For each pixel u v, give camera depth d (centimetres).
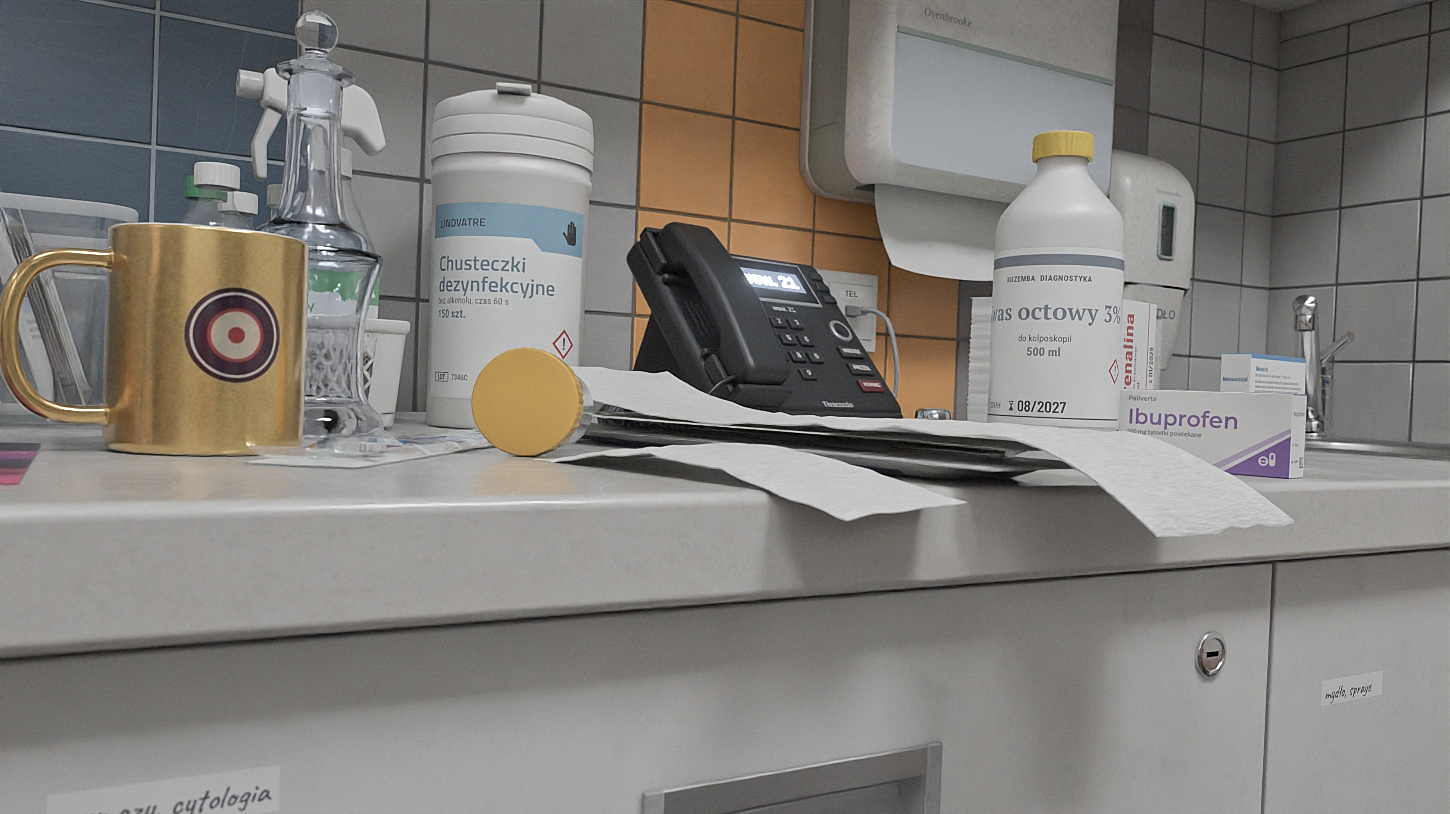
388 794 34.7
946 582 43.7
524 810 37.0
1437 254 130.9
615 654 38.5
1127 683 52.1
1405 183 134.4
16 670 29.5
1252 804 57.4
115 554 28.9
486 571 34.0
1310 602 59.4
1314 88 144.7
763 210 108.2
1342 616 61.0
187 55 82.1
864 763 44.0
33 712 29.8
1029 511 45.7
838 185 107.4
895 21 99.4
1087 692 50.8
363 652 34.1
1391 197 135.8
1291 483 55.3
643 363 90.4
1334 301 141.8
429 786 35.3
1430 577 65.5
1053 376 60.1
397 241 90.4
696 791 40.1
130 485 33.3
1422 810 65.9
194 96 82.5
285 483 35.6
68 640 28.4
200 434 44.6
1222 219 143.9
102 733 30.6
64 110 78.3
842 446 55.9
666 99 102.4
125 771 30.9
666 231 84.9
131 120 80.4
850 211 113.5
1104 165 113.7
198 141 82.7
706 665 40.4
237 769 32.4
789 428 54.7
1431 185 131.7
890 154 99.9
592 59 98.5
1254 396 58.6
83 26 78.7
